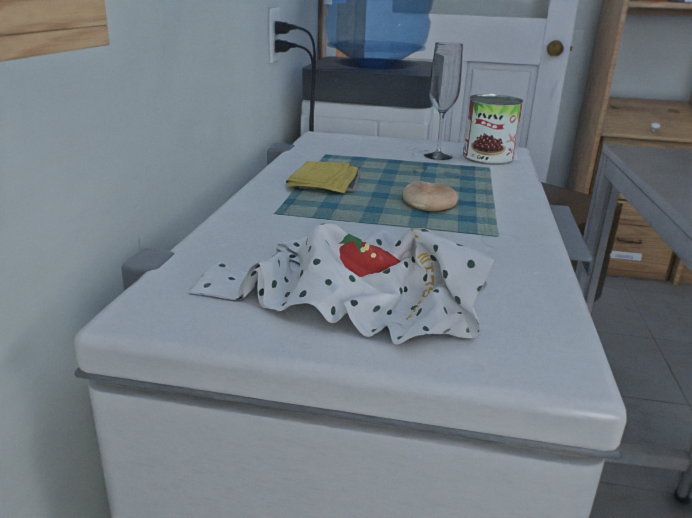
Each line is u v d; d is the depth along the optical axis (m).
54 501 0.721
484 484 0.544
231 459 0.591
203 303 0.628
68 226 0.690
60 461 0.725
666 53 2.635
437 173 1.093
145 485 0.629
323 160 1.149
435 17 2.504
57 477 0.722
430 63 1.592
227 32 1.093
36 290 0.647
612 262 2.686
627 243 2.639
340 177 0.990
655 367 2.050
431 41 2.545
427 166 1.133
